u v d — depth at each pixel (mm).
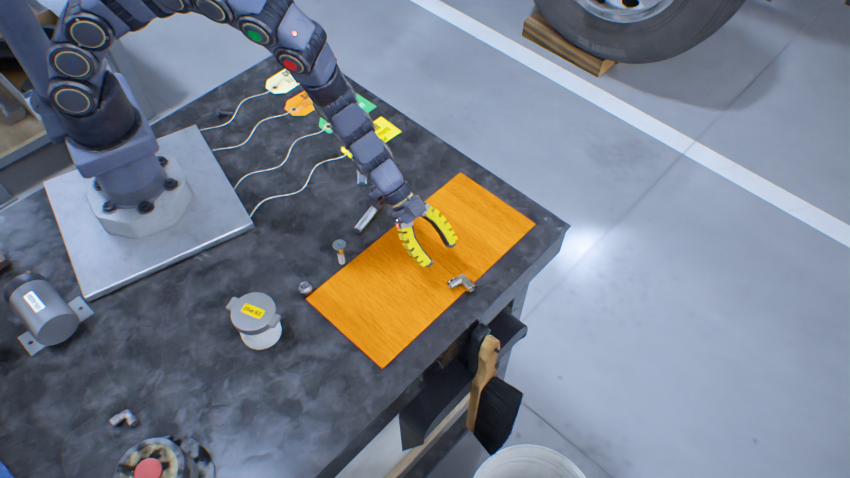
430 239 1098
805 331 2127
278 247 1089
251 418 910
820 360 2064
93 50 831
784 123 2723
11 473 862
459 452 1877
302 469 868
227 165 1201
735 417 1948
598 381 2014
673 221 2400
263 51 2983
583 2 2703
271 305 946
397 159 1214
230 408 919
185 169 1170
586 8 2704
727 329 2129
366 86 2842
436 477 1834
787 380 2022
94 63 846
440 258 1075
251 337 960
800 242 2347
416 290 1037
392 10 3185
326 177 1185
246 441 890
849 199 2472
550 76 2893
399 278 1050
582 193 2479
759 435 1915
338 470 935
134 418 897
